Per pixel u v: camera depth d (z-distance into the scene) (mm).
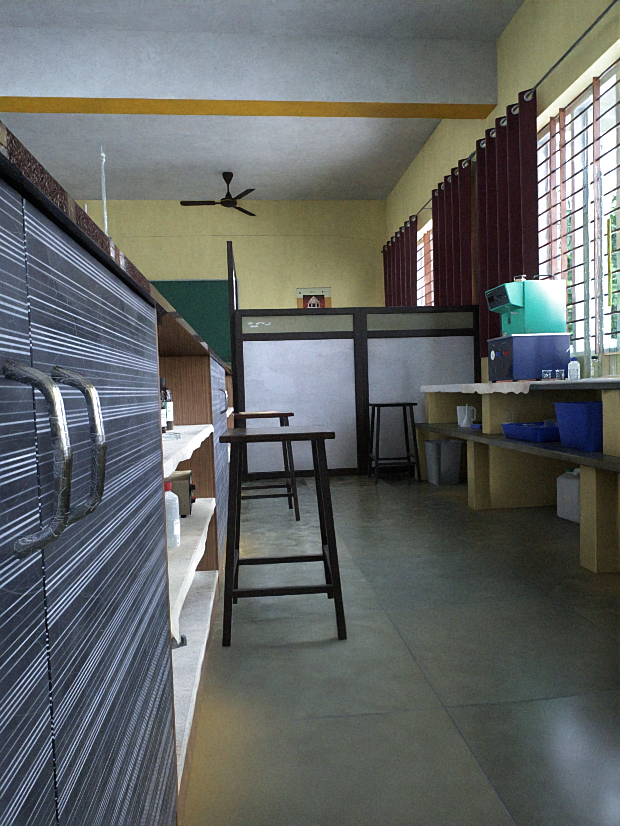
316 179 7578
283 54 4483
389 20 4346
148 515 782
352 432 4934
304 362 4866
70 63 4330
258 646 1690
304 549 2706
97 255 559
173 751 920
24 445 367
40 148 6367
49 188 397
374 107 4651
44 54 4309
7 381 345
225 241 8288
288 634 1767
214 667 1570
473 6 4217
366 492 4136
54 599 411
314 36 4501
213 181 7529
